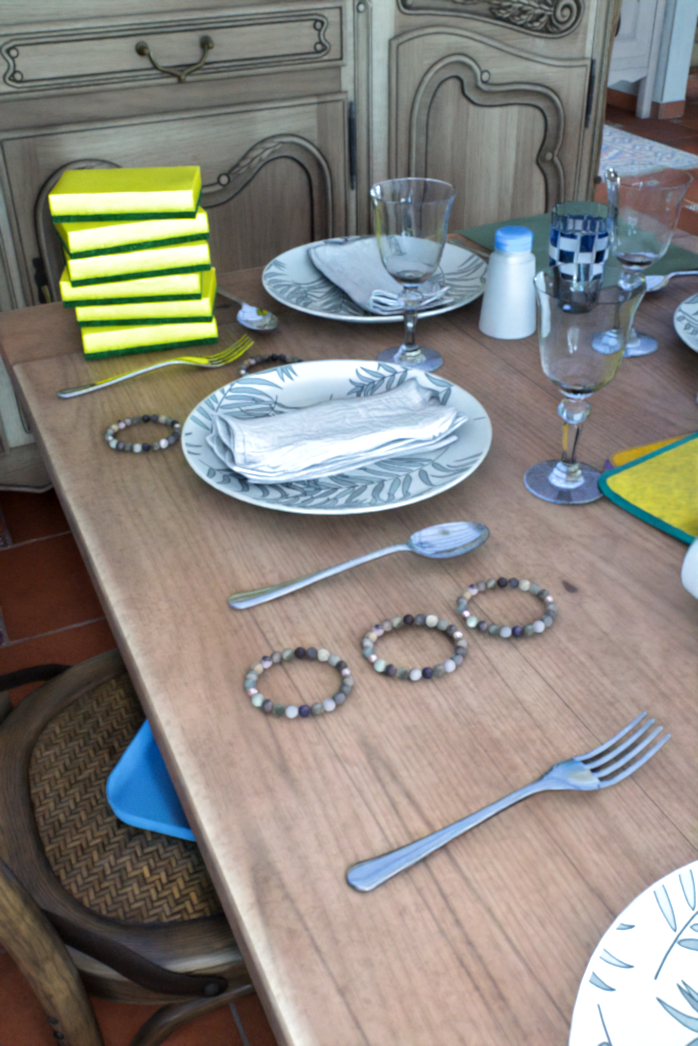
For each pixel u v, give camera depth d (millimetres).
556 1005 471
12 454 1975
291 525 802
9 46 1609
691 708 629
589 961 489
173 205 995
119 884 893
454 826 547
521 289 1063
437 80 1946
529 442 905
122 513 821
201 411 918
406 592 729
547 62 2017
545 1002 472
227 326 1131
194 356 1067
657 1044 445
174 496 841
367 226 2051
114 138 1746
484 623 687
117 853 919
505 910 513
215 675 661
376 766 594
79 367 1049
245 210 1918
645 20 4858
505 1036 459
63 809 964
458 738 611
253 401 953
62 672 1121
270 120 1844
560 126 2100
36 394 1000
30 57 1631
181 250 1020
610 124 5047
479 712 629
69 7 1628
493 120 2040
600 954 466
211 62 1753
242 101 1817
